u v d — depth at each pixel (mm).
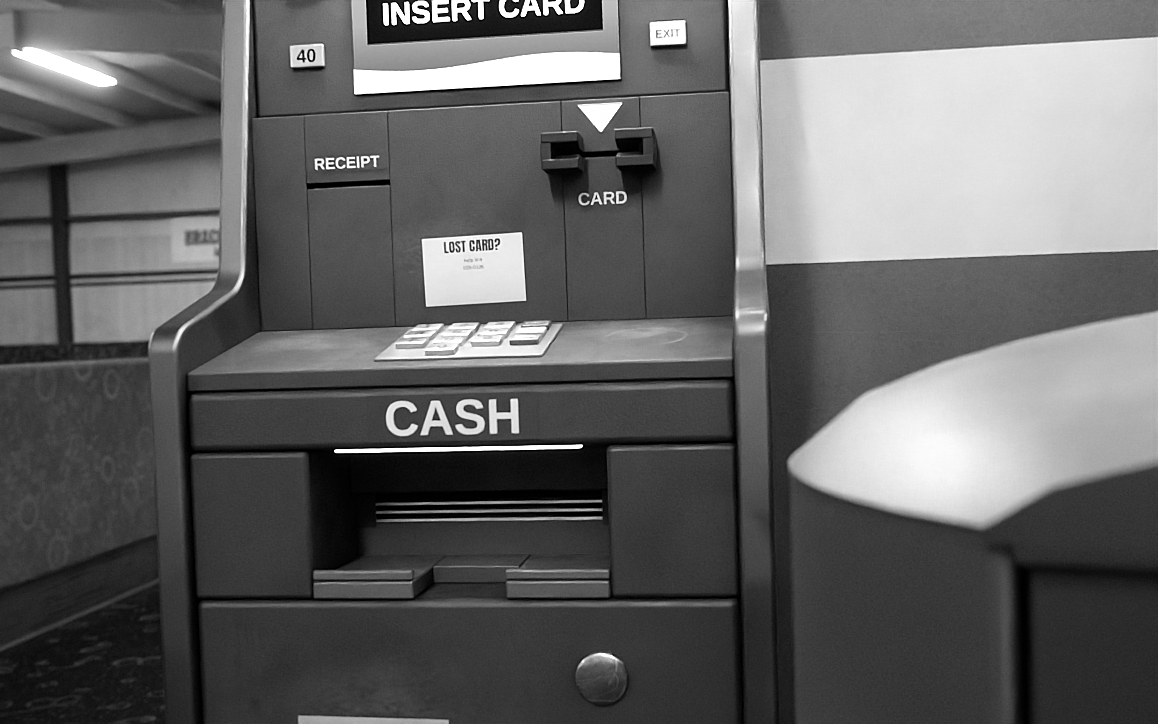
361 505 917
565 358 808
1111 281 1272
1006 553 328
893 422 411
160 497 827
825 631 417
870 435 414
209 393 830
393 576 816
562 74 927
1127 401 345
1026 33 1272
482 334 870
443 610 813
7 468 4035
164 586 830
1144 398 343
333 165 945
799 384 1318
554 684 806
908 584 360
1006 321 1287
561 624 803
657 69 921
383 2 941
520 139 926
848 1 1293
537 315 930
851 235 1304
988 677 331
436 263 938
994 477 335
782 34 1303
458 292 937
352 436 815
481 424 804
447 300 938
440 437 807
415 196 938
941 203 1290
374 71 945
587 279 924
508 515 914
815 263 1310
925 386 442
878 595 375
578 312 926
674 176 913
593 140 919
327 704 826
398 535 914
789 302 1315
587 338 863
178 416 824
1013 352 451
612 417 793
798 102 1304
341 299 949
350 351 867
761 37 1306
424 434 809
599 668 796
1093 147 1268
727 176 908
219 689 836
